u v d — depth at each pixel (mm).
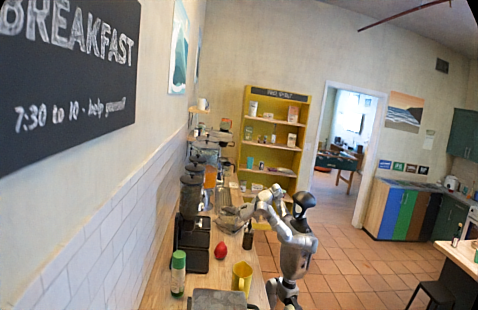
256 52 3464
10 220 282
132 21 657
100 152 565
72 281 436
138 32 720
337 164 5768
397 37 3574
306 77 3601
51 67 338
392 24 3524
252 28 3388
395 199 3665
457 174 4036
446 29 3024
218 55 3430
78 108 434
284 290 1442
